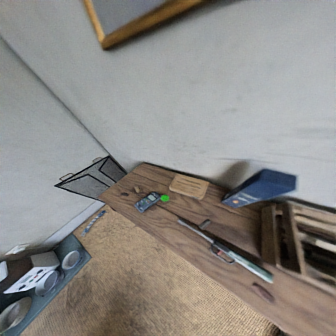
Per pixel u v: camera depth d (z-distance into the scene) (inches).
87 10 7.96
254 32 5.86
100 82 14.01
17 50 16.63
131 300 27.92
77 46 11.40
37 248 35.86
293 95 7.06
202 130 12.66
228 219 15.67
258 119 9.09
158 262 33.13
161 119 14.29
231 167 15.52
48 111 23.36
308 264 10.10
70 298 29.55
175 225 15.94
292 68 6.23
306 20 4.98
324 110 6.96
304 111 7.43
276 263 10.14
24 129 21.87
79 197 39.99
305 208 11.52
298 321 8.89
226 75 7.79
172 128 14.69
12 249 30.10
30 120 21.94
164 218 16.96
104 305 27.83
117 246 37.88
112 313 26.68
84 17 8.98
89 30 9.60
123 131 21.87
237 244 13.30
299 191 13.29
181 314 25.31
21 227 29.58
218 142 12.99
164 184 22.55
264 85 7.31
